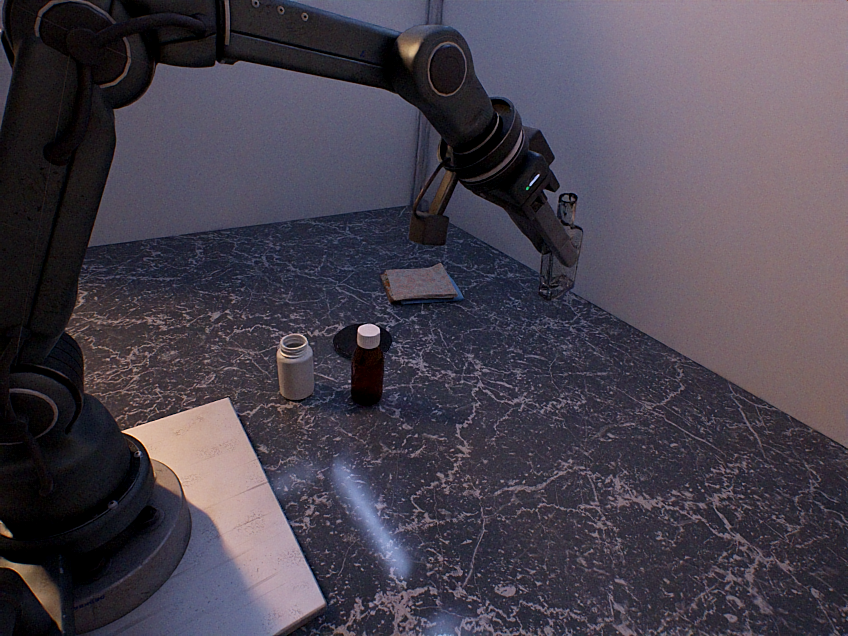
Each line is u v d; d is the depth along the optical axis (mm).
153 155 936
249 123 1010
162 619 379
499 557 468
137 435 536
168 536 394
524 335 828
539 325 862
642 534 507
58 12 209
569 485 554
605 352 807
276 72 991
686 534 513
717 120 689
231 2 252
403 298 867
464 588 439
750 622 438
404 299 879
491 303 916
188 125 945
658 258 817
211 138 982
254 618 386
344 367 701
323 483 522
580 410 671
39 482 309
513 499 529
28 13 207
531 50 926
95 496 343
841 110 575
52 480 303
